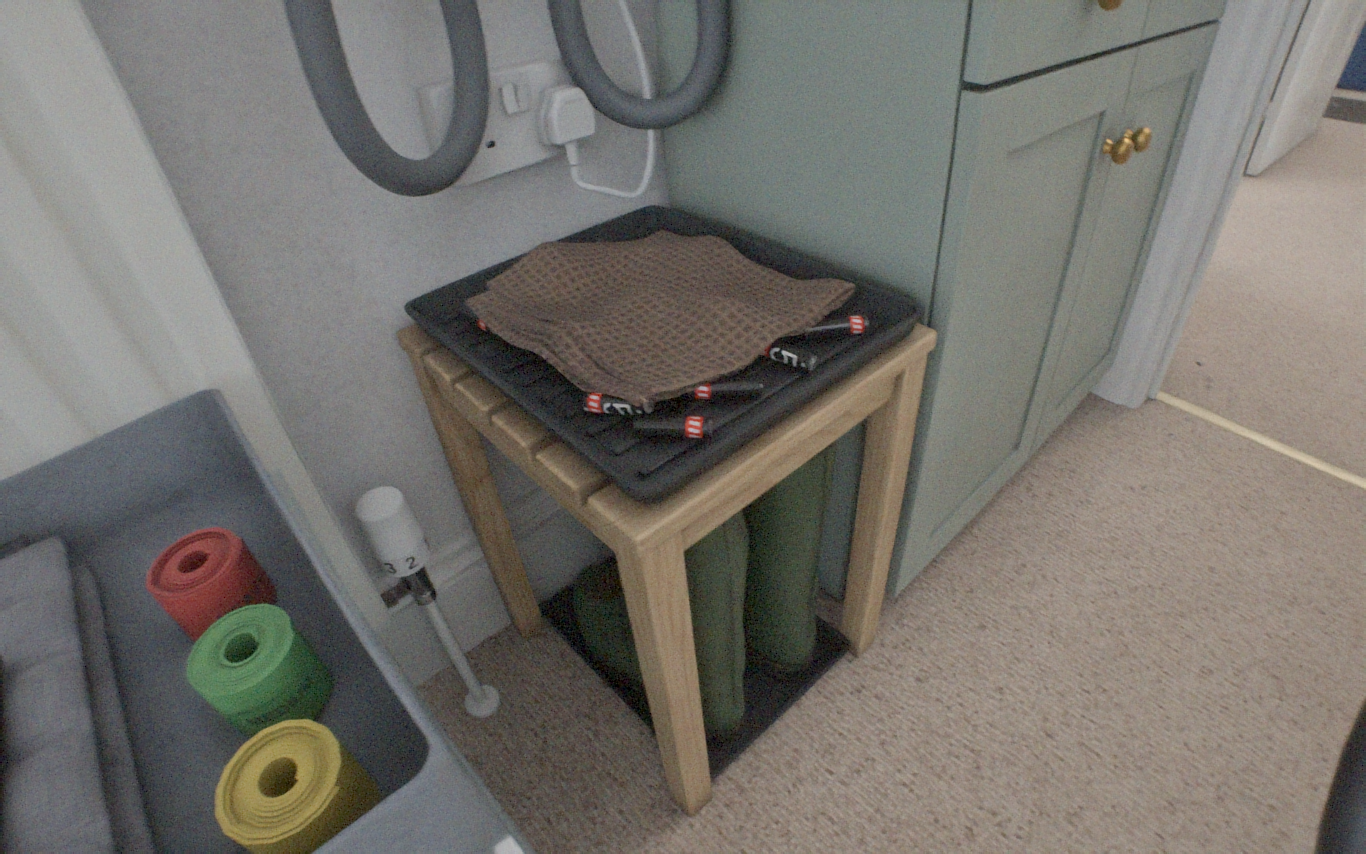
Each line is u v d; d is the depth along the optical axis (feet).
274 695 0.920
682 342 1.653
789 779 2.335
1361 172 7.142
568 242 2.220
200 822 0.872
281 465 1.612
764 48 1.845
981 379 2.285
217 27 1.386
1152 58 2.176
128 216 1.172
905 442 2.038
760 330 1.649
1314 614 2.677
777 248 2.079
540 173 2.156
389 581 2.068
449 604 2.603
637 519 1.341
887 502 2.148
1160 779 2.213
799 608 2.331
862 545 2.330
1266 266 5.255
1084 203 2.265
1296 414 3.737
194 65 1.388
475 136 1.718
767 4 1.762
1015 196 1.862
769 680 2.638
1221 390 3.951
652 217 2.404
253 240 1.645
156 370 1.340
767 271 1.978
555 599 2.890
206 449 1.384
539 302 1.874
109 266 1.202
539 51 1.958
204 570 1.054
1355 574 2.820
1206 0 2.351
